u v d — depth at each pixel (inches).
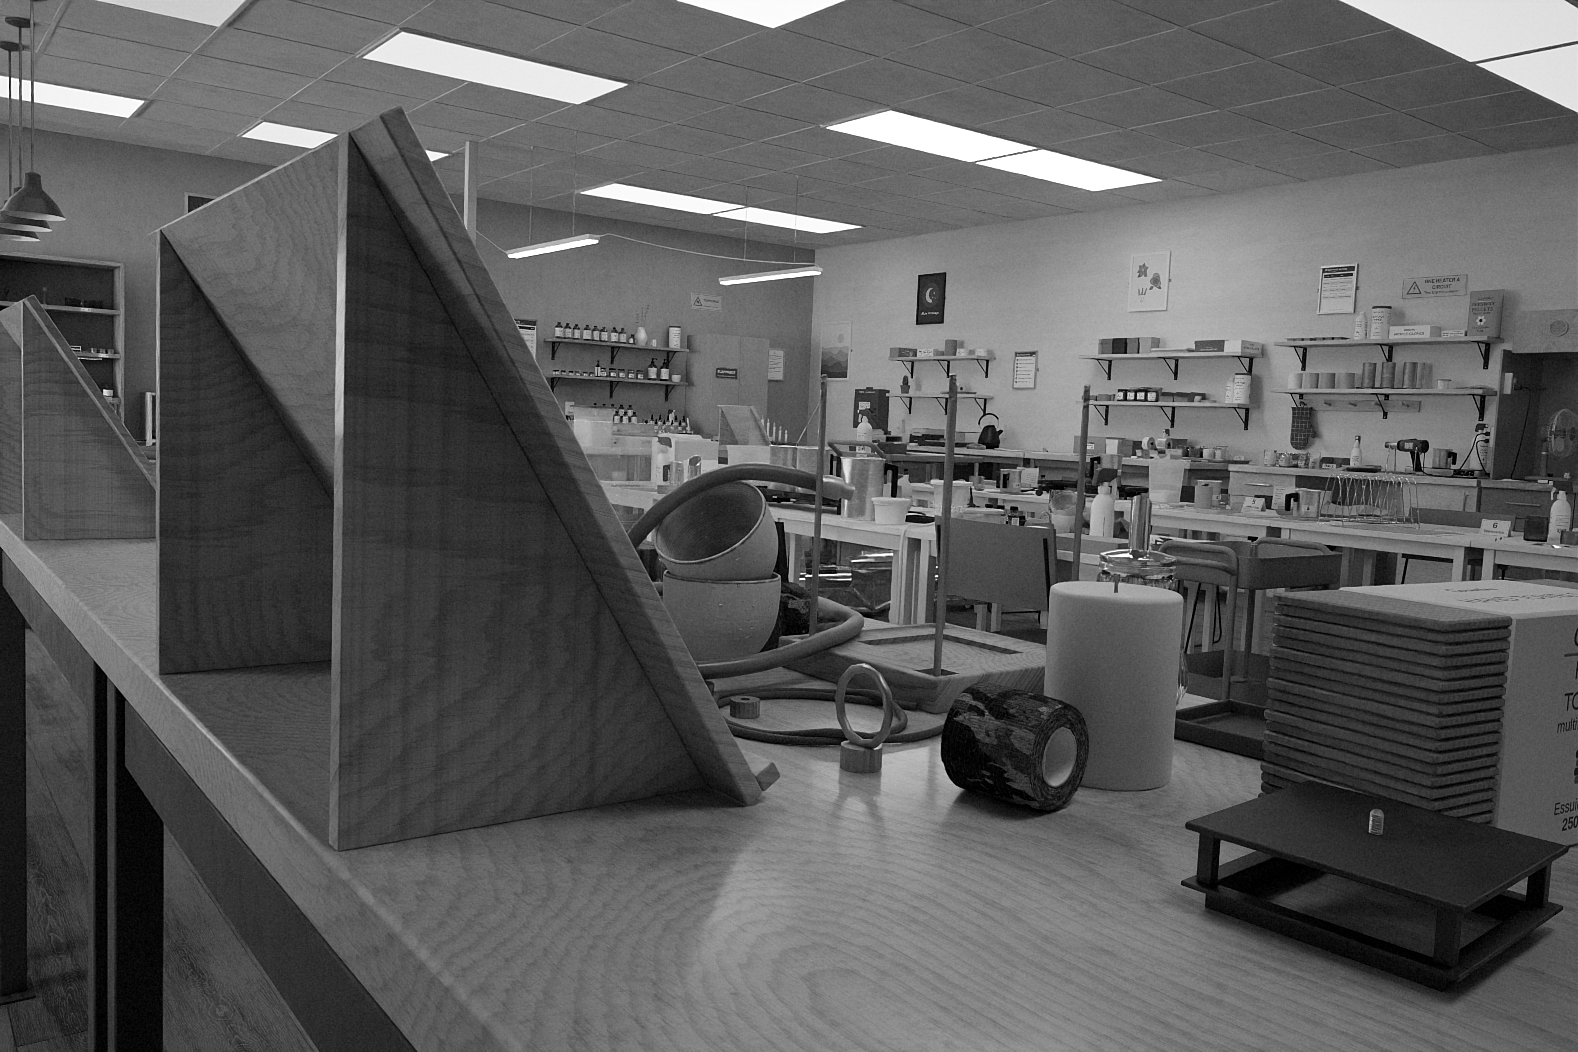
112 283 329.03
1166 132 268.55
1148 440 327.14
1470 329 275.12
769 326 462.49
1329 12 189.95
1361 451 290.15
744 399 437.51
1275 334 318.83
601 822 20.88
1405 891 15.81
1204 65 219.52
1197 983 15.70
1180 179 316.25
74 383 56.91
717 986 15.03
